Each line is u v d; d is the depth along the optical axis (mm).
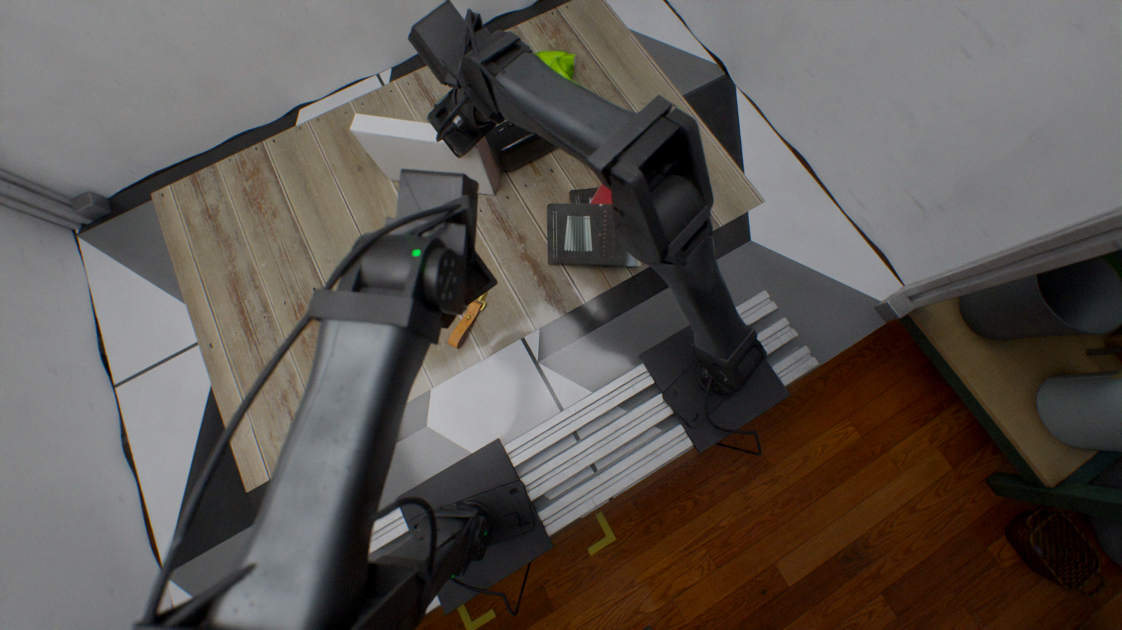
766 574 1254
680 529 1291
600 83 861
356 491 209
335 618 190
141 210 795
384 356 233
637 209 335
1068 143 453
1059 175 475
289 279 751
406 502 249
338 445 212
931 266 675
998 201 545
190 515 186
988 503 1299
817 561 1262
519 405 687
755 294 735
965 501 1301
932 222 641
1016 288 1082
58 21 559
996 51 471
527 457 627
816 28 650
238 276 754
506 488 601
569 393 692
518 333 719
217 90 744
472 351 711
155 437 679
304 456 209
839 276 742
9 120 623
